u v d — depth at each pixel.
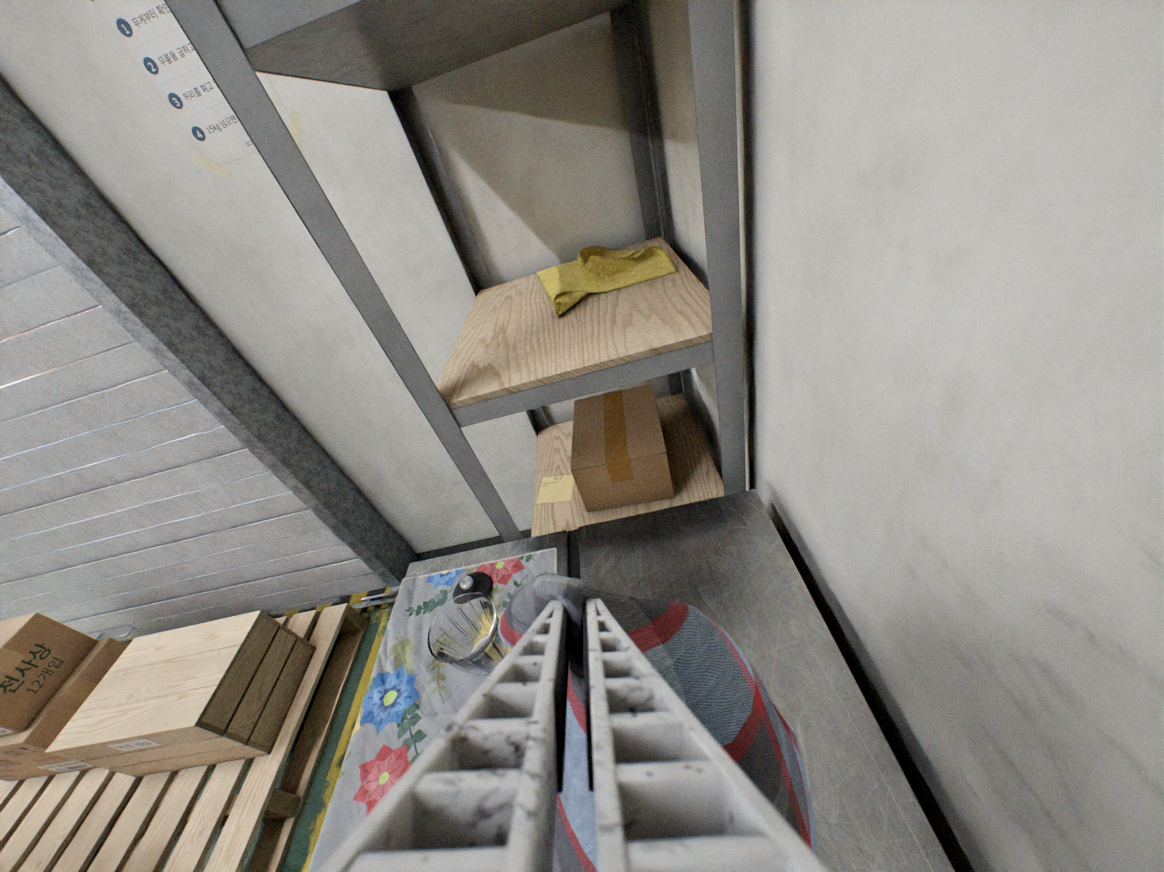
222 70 0.351
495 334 0.731
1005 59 0.167
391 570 1.480
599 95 0.791
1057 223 0.163
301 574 1.465
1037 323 0.181
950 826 0.348
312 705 1.338
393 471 1.370
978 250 0.200
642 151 0.825
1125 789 0.189
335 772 1.179
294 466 1.172
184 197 0.860
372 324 0.499
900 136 0.230
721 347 0.541
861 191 0.273
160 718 1.011
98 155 0.808
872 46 0.234
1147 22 0.124
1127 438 0.157
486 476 0.665
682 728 0.057
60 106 0.759
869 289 0.290
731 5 0.342
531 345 0.652
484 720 0.060
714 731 0.164
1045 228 0.168
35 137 0.760
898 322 0.269
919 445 0.277
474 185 0.874
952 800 0.336
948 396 0.241
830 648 0.429
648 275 0.745
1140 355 0.147
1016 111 0.168
